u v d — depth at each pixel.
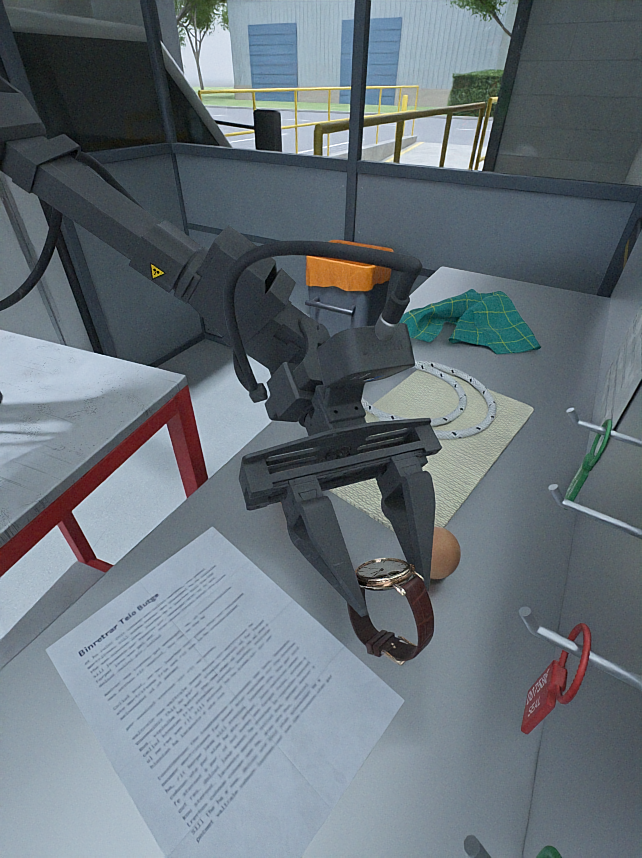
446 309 0.799
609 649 0.246
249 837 0.265
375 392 0.641
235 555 0.421
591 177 3.787
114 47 5.526
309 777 0.288
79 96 4.424
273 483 0.283
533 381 0.668
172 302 2.281
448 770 0.291
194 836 0.265
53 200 0.297
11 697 0.324
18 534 0.416
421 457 0.330
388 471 0.319
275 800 0.278
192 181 2.021
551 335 0.788
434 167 1.467
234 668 0.340
